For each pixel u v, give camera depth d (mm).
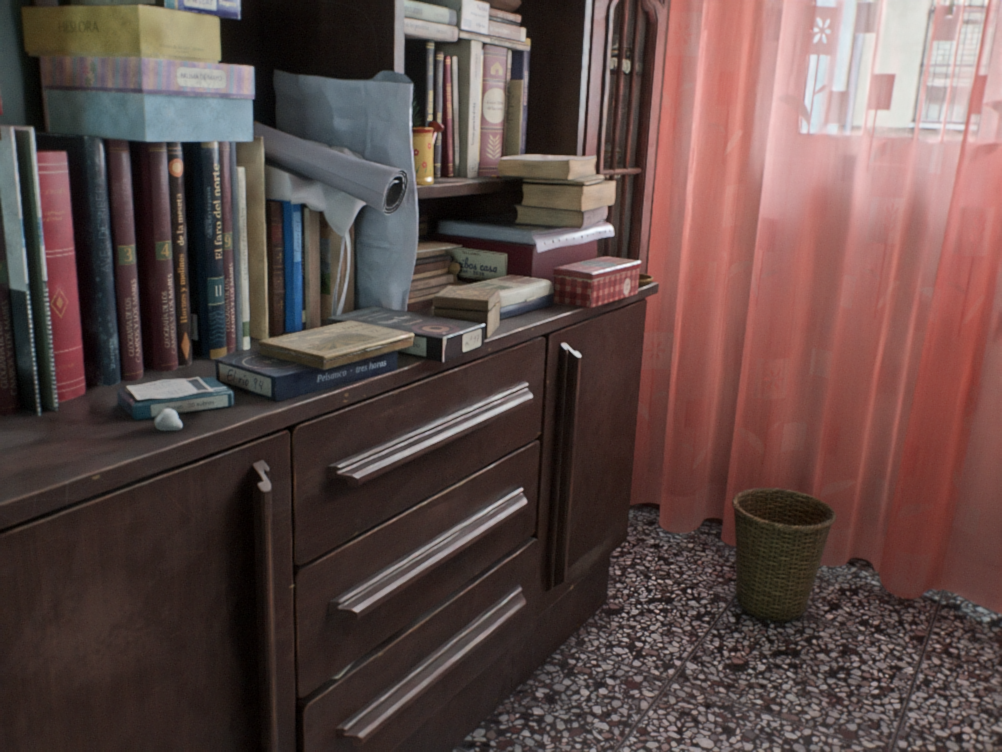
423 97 1609
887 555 2189
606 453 1870
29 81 1200
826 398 2258
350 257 1431
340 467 1129
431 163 1509
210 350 1205
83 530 845
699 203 2208
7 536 782
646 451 2535
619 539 2017
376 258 1444
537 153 1967
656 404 2502
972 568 2120
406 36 1554
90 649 874
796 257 2155
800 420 2315
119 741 924
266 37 1488
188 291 1156
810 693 1812
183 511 943
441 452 1341
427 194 1508
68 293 1001
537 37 1912
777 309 2182
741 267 2331
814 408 2298
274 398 1046
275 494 1056
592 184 1709
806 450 2332
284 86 1452
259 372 1053
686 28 2243
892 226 2049
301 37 1453
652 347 2453
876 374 2166
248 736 1088
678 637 1988
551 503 1687
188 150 1148
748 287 2341
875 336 2116
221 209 1187
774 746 1653
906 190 2053
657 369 2475
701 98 2156
